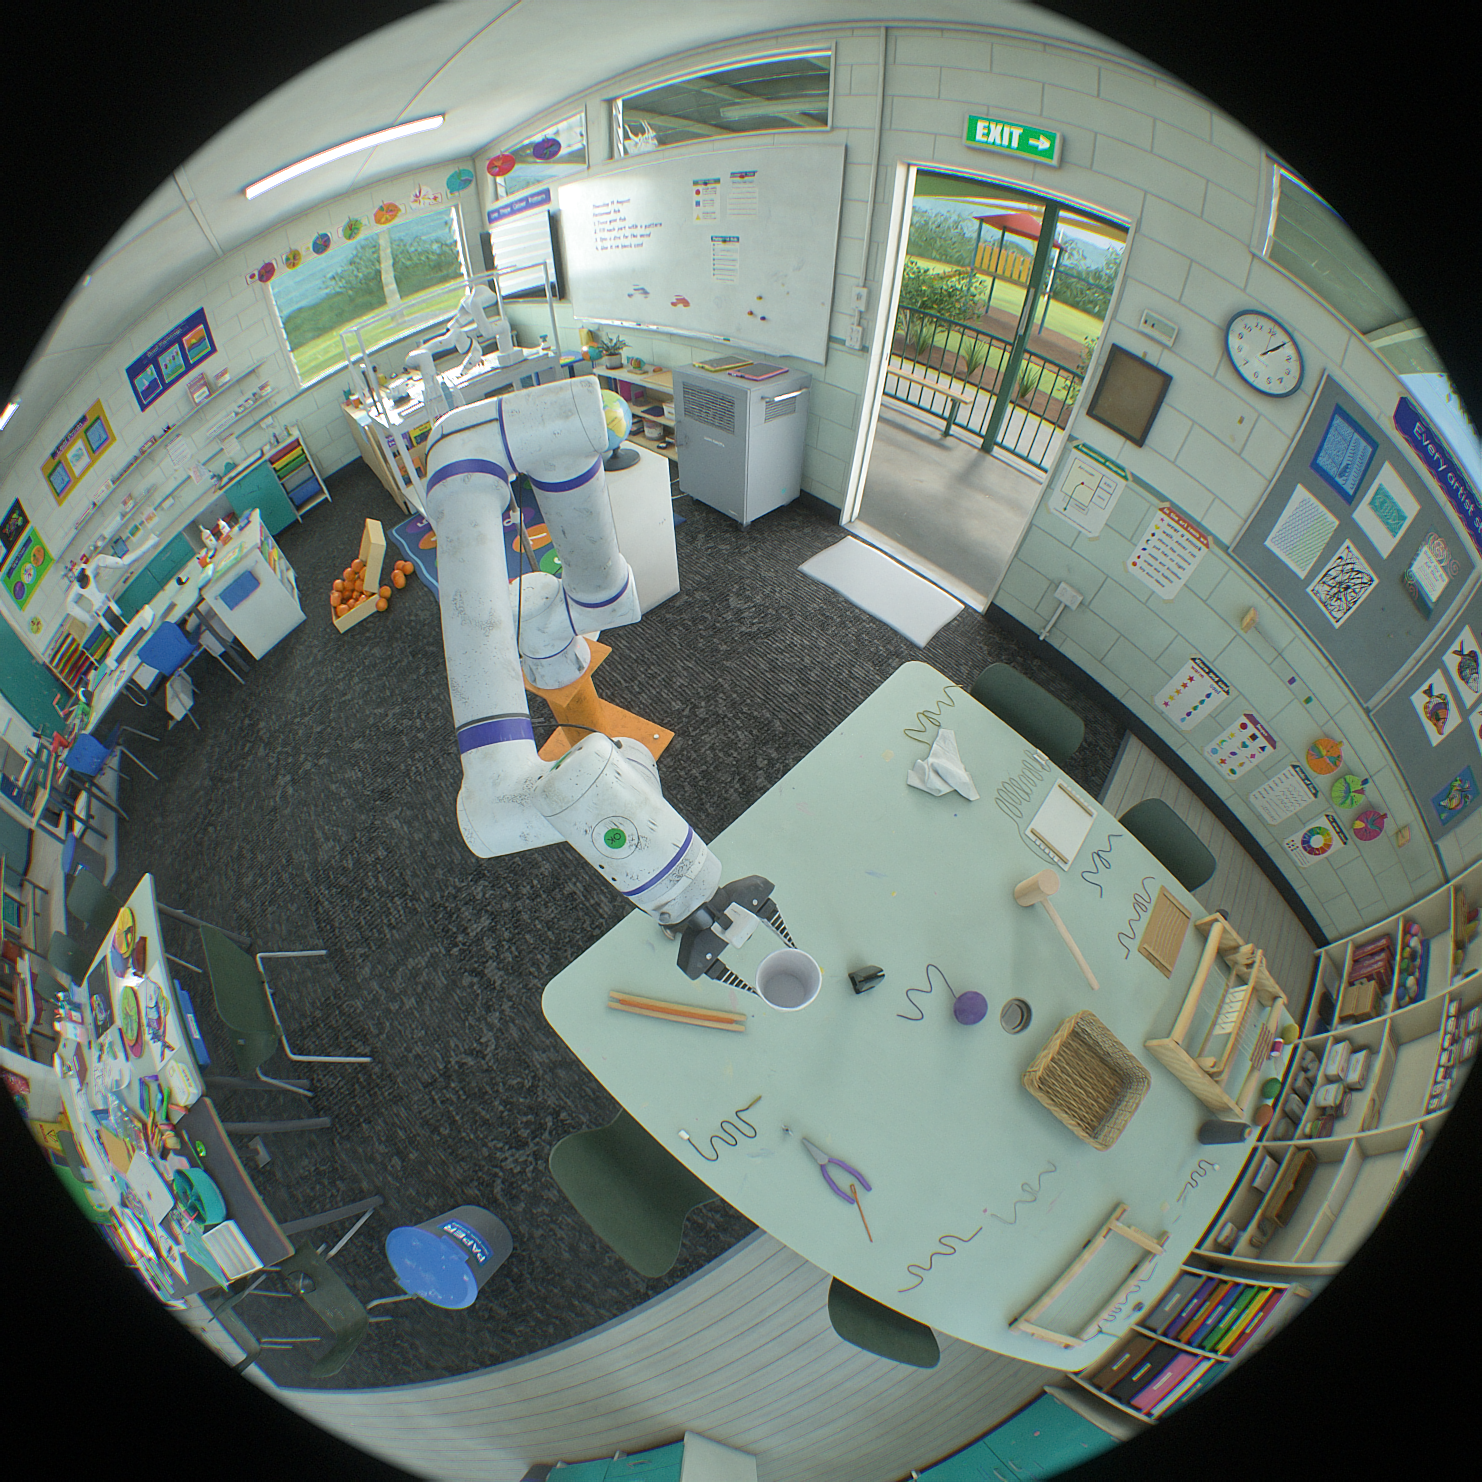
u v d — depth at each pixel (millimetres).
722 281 1853
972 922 892
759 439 2050
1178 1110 605
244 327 1503
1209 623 1333
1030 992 810
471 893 1561
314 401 2607
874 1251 552
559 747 1852
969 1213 577
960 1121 687
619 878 457
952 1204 593
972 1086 722
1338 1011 803
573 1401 481
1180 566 1320
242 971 859
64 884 1109
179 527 1952
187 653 1631
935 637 2187
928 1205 598
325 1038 1211
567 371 3332
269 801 1690
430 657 2110
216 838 1563
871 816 1012
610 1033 787
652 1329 768
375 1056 1215
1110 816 1003
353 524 2838
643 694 1995
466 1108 1172
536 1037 1326
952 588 2370
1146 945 825
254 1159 818
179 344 1040
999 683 1177
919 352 4831
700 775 1814
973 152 660
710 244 1687
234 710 1963
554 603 1128
